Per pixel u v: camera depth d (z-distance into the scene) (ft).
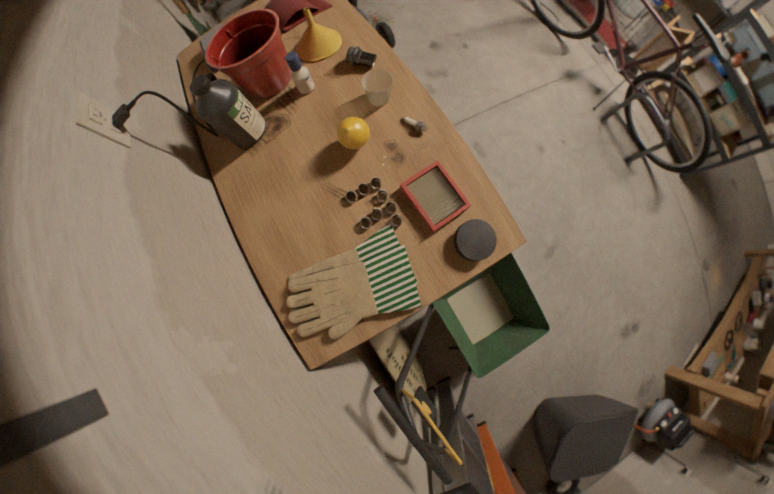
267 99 1.787
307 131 1.774
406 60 4.685
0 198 0.240
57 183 0.485
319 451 1.255
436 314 4.491
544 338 4.471
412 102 1.783
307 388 1.597
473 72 4.677
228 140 1.774
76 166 0.590
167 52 1.694
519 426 4.398
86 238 0.586
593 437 3.035
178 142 1.503
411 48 4.699
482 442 3.840
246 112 1.470
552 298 4.501
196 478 0.548
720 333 3.731
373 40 1.809
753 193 4.634
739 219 4.586
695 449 3.053
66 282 0.454
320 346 1.715
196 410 0.743
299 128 1.775
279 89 1.747
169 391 0.680
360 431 1.849
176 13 2.187
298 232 1.745
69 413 0.290
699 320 4.466
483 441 3.851
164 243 1.034
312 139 1.771
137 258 0.823
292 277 1.706
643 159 4.624
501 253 1.741
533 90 4.682
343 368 2.362
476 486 2.701
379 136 1.772
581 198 4.577
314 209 1.751
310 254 1.739
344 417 1.782
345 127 1.506
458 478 2.087
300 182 1.759
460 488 1.931
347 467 1.366
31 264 0.336
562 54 4.722
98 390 0.422
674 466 3.173
